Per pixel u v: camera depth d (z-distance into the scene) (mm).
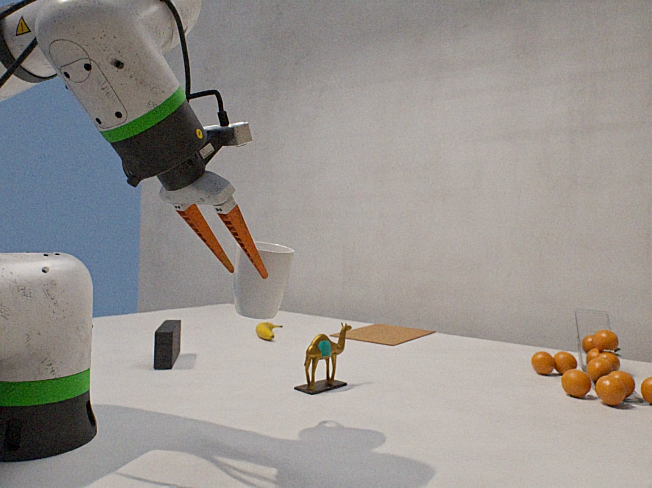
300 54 2159
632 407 942
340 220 2036
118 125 551
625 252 1477
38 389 658
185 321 1727
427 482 622
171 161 582
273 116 2240
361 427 798
